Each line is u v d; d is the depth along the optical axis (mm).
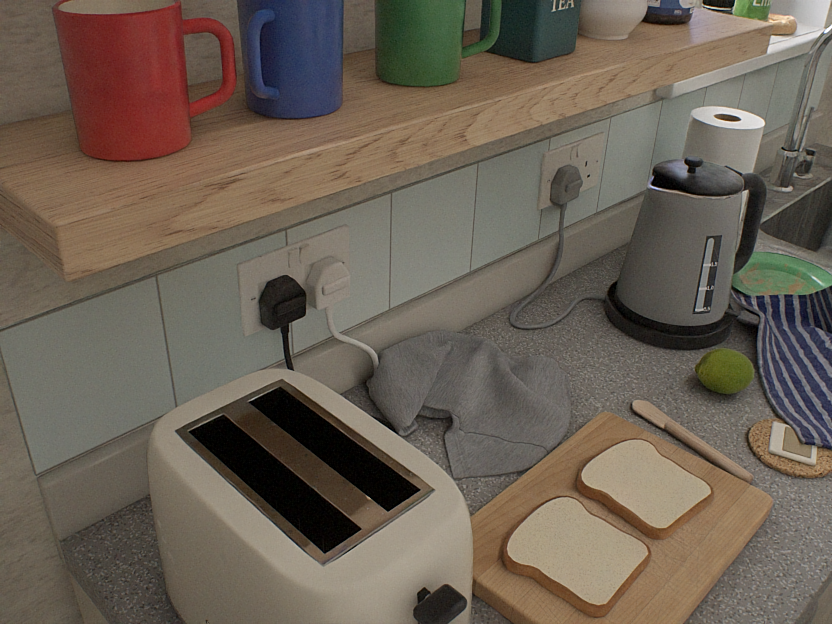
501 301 1164
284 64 599
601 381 1027
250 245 818
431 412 951
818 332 1095
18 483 737
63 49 508
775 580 757
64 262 469
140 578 738
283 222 842
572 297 1207
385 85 711
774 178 1584
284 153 560
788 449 903
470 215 1058
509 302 1180
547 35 791
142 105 521
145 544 773
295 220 852
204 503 565
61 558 797
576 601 695
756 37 1004
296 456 605
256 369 893
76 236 468
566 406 960
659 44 891
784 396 1003
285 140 582
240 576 548
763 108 1609
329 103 630
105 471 779
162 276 757
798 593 744
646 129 1300
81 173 519
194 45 690
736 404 993
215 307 817
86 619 819
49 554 794
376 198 921
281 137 588
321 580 508
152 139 535
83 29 490
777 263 1296
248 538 536
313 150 570
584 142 1174
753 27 998
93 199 485
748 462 902
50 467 751
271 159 550
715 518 796
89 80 508
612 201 1314
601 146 1212
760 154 1649
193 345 816
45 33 599
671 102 1325
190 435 621
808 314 1150
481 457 893
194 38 688
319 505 580
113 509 804
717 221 1024
